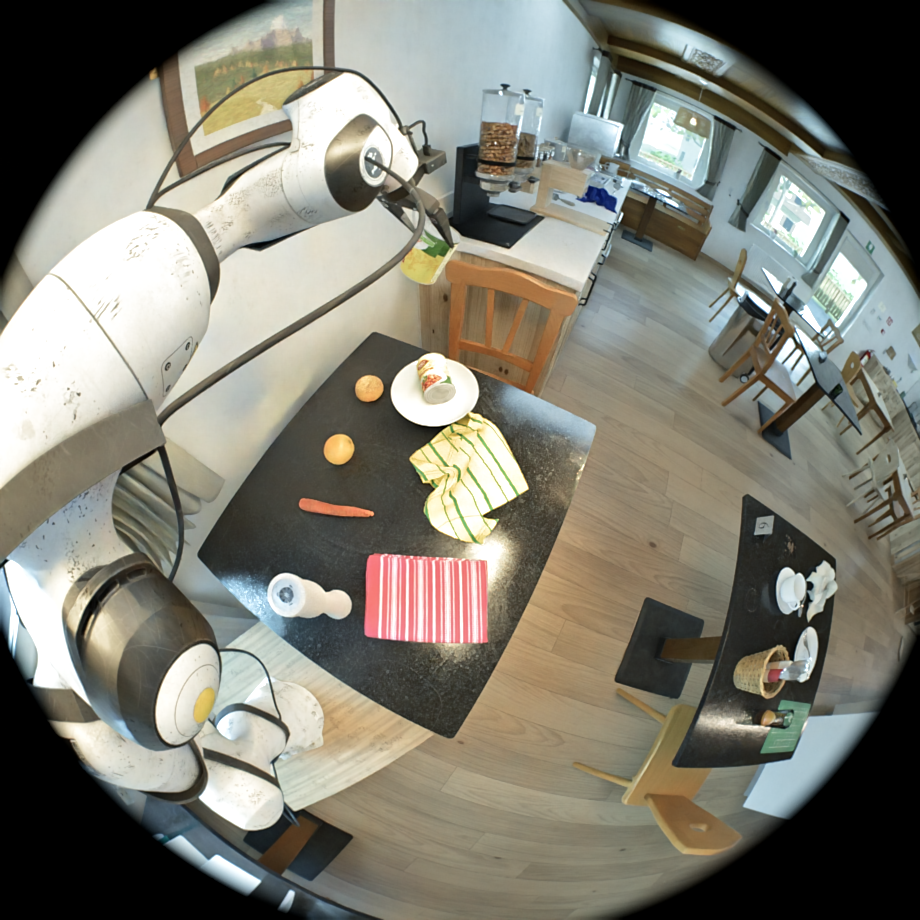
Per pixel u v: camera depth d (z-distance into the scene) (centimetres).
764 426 174.1
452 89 62.7
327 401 80.1
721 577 132.0
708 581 131.3
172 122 14.8
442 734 46.3
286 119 33.7
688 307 250.3
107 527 8.7
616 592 130.2
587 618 124.7
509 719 103.1
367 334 111.1
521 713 104.4
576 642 119.6
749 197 213.8
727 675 49.0
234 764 18.4
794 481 163.4
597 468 160.0
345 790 80.0
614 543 141.4
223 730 26.9
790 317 303.1
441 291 120.1
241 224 21.3
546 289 89.1
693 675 107.8
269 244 26.4
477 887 48.1
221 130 24.8
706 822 26.6
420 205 18.0
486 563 62.6
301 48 19.7
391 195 32.8
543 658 116.4
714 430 178.4
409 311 129.8
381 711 50.3
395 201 35.9
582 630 122.2
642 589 130.7
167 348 10.0
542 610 126.5
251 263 53.7
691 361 209.2
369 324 109.0
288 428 75.7
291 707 41.9
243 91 20.8
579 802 79.0
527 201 124.6
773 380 146.8
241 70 15.9
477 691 51.0
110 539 8.8
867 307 164.3
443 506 66.7
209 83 13.6
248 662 51.4
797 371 235.9
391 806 78.1
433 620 56.6
